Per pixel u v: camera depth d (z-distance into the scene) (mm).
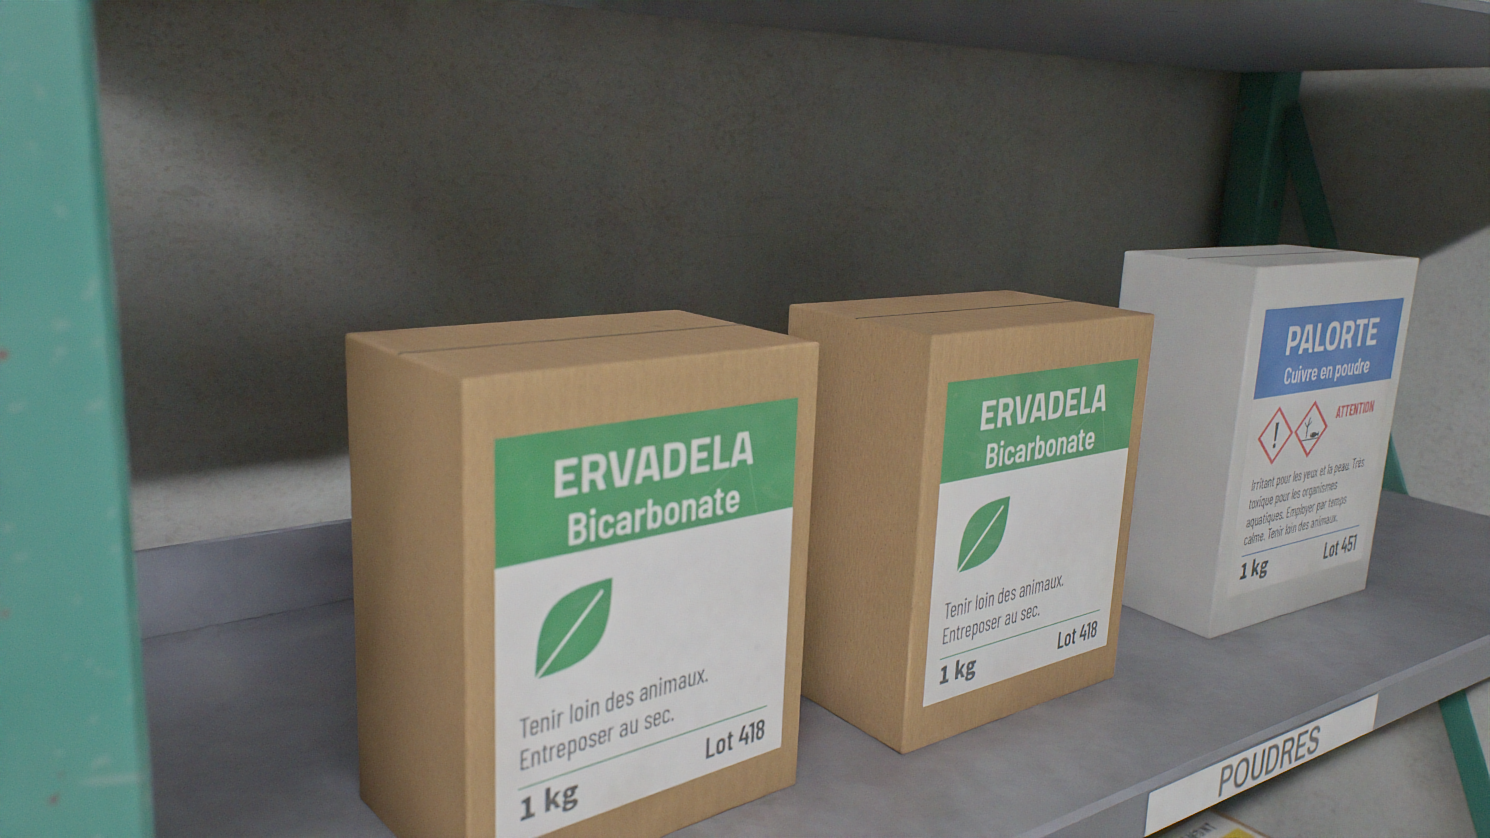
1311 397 747
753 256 888
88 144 267
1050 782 567
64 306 270
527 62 757
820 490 612
